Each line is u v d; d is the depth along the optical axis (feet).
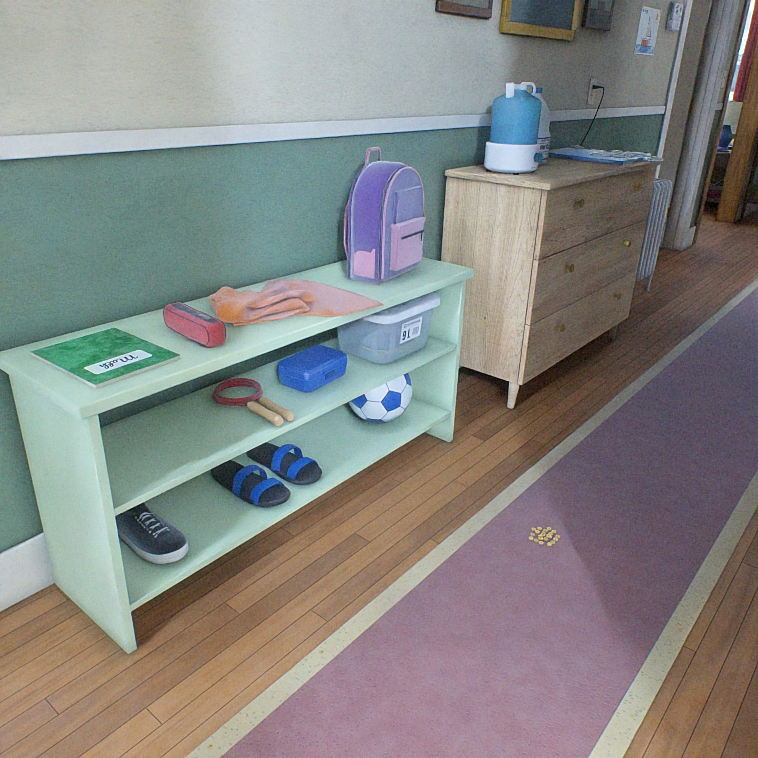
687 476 7.060
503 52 8.201
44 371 4.266
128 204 4.975
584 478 6.971
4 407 4.693
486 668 4.698
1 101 4.132
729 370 9.703
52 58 4.286
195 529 5.432
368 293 5.963
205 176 5.421
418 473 7.003
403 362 6.626
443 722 4.297
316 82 6.040
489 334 8.219
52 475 4.636
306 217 6.426
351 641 4.889
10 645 4.792
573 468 7.144
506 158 7.517
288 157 6.038
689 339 10.834
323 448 6.656
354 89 6.431
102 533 4.355
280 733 4.194
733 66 15.542
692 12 14.746
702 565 5.765
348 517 6.278
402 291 6.045
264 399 5.594
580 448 7.536
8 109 4.175
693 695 4.557
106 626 4.864
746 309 12.356
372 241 6.048
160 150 5.050
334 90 6.235
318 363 5.998
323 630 4.999
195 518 5.565
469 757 4.081
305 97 5.991
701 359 10.060
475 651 4.834
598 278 9.100
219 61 5.220
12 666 4.625
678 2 12.032
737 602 5.386
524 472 7.076
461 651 4.831
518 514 6.365
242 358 4.709
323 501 6.501
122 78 4.671
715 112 15.673
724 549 5.971
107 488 4.205
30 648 4.772
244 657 4.750
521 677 4.636
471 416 8.209
